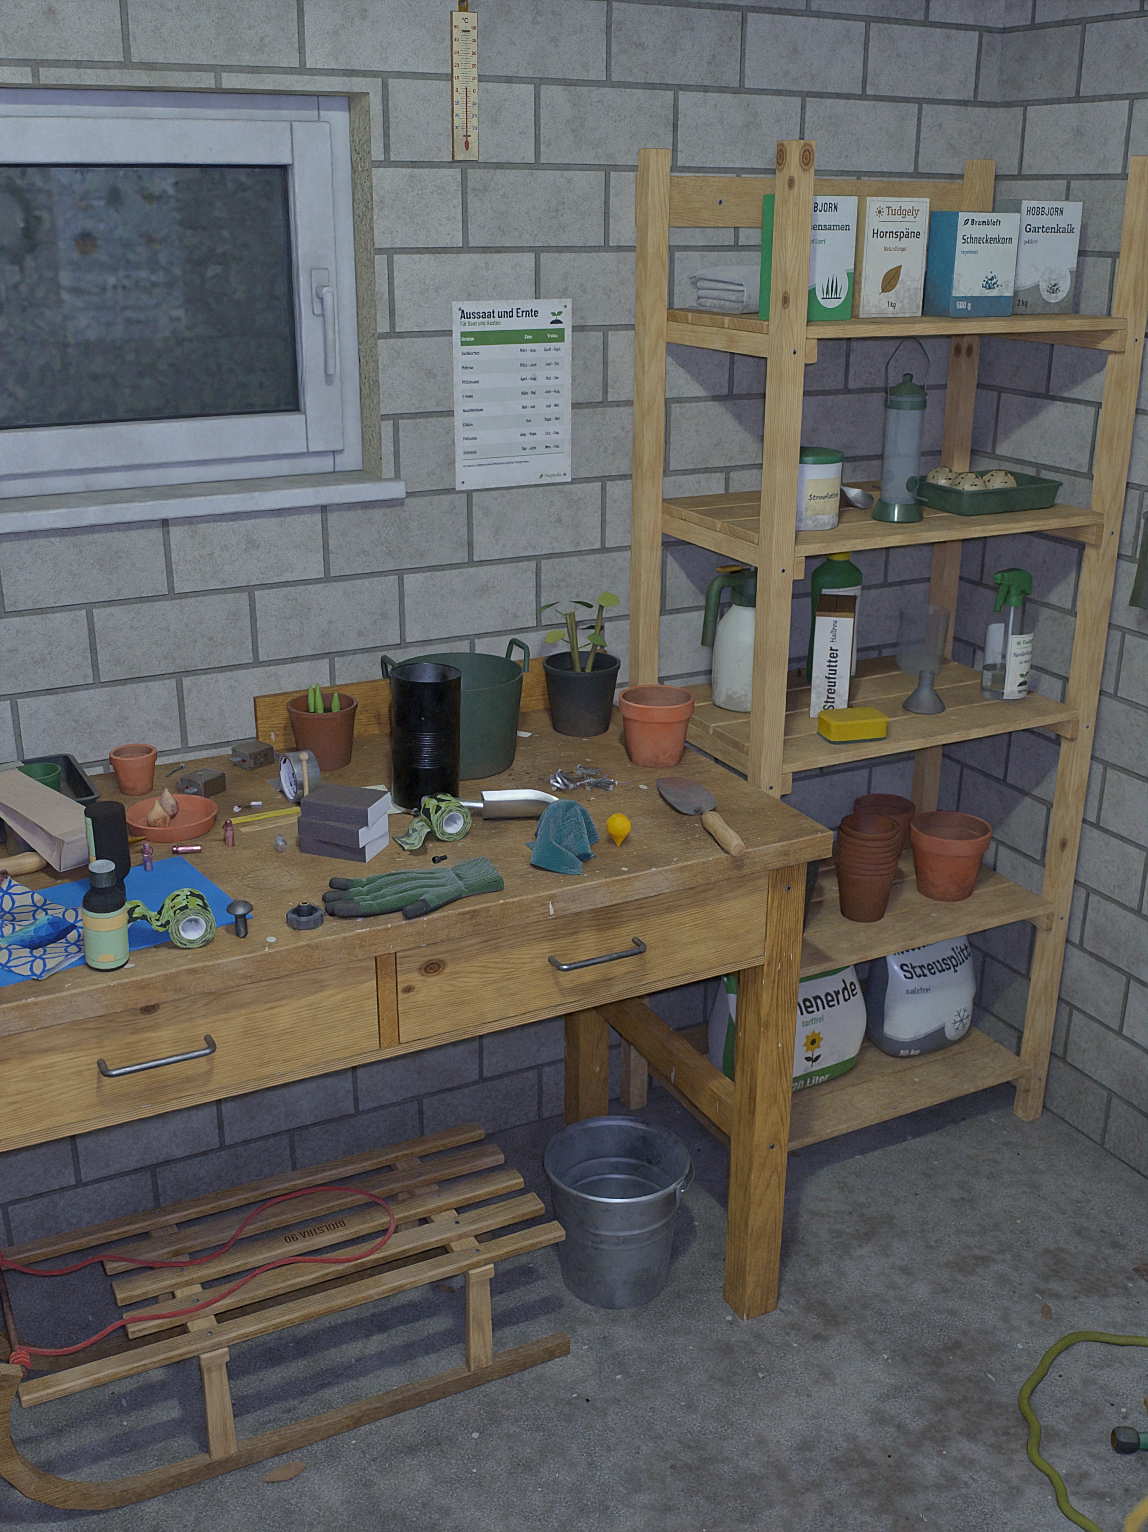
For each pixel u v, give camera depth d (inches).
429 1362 92.56
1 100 81.15
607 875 78.73
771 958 86.94
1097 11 97.15
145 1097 71.44
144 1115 71.72
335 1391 90.16
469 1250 87.71
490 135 90.78
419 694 83.67
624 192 95.90
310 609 95.34
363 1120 109.75
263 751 93.32
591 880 78.13
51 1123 69.63
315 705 91.90
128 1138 101.44
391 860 80.36
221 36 82.13
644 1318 96.41
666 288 97.39
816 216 86.75
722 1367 92.28
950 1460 85.22
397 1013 76.69
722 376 103.50
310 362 92.77
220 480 93.48
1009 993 120.89
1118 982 109.88
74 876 78.18
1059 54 100.63
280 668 95.70
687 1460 85.27
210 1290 84.19
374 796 80.61
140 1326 81.40
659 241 96.10
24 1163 98.52
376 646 98.23
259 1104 105.29
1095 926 111.11
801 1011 109.31
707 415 103.95
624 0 91.80
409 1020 76.90
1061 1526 80.74
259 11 82.59
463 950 77.04
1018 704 106.22
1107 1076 112.37
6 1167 98.02
